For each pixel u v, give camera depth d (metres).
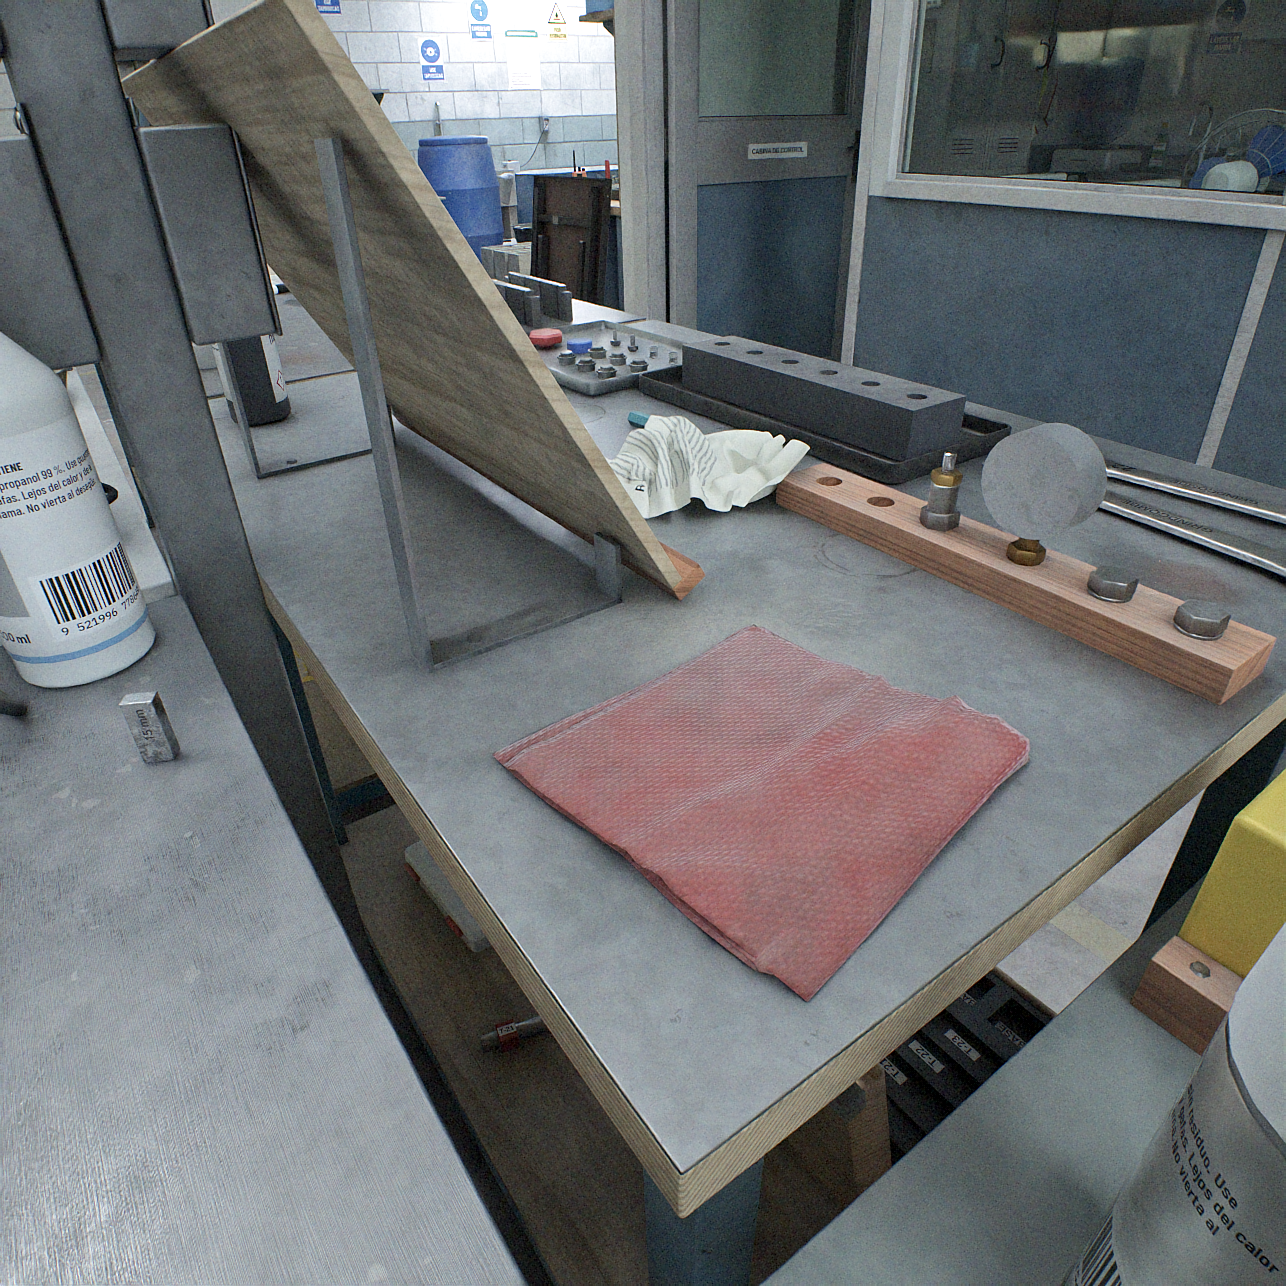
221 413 0.908
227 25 0.335
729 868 0.323
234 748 0.411
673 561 0.519
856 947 0.301
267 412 0.860
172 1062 0.271
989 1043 0.895
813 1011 0.282
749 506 0.647
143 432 0.500
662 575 0.497
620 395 0.916
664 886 0.326
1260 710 0.414
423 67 6.381
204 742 0.416
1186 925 0.335
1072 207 1.774
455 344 0.451
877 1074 0.576
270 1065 0.269
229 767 0.399
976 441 0.710
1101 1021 0.338
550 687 0.449
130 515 0.696
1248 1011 0.168
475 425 0.571
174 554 0.540
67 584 0.433
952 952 0.300
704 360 0.879
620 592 0.519
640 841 0.337
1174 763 0.382
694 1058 0.269
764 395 0.822
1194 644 0.426
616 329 1.171
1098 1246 0.227
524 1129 0.884
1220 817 0.704
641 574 0.537
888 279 2.235
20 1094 0.261
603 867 0.340
